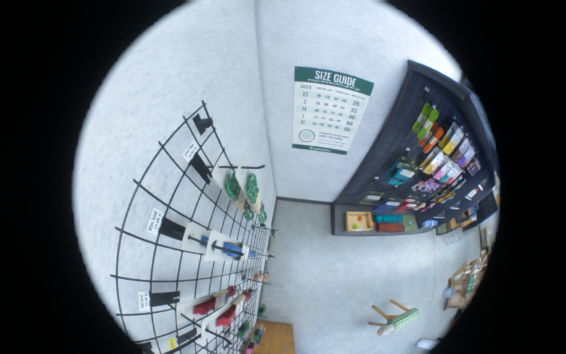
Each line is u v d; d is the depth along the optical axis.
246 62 0.366
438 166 0.601
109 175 0.055
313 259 1.577
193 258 0.281
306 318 1.138
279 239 1.725
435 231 1.538
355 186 1.402
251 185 0.271
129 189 0.102
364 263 1.490
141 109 0.086
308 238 1.728
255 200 0.341
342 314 1.121
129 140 0.085
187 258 0.255
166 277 0.164
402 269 1.325
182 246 0.151
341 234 1.652
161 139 0.159
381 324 0.714
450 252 1.119
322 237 1.729
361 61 0.373
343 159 1.109
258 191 0.368
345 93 0.588
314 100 0.680
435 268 1.101
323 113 0.753
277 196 1.952
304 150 1.096
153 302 0.075
